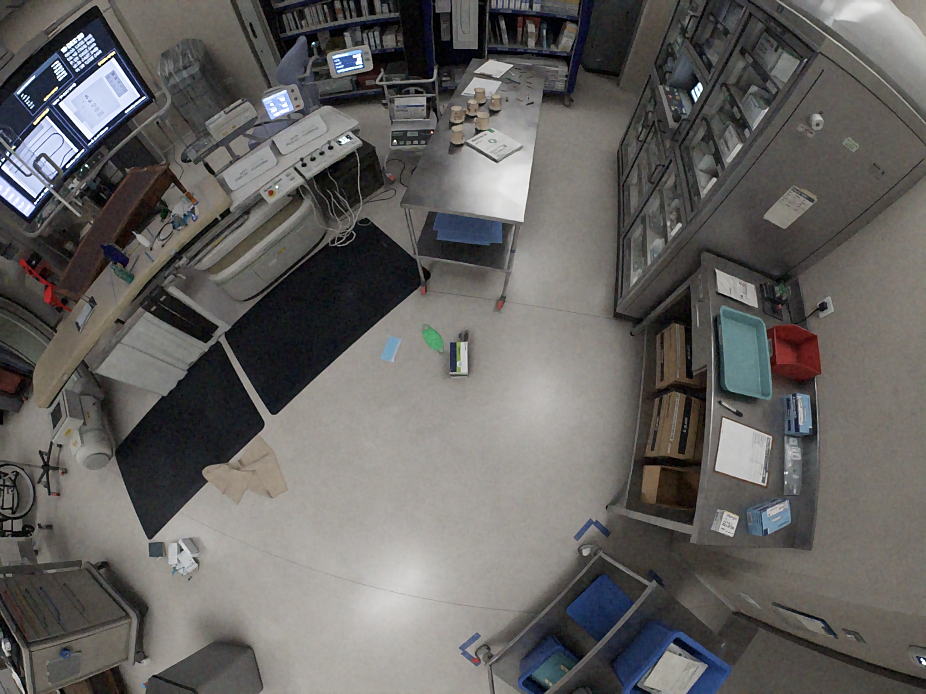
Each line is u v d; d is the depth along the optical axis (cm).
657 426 165.2
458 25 239.9
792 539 85.0
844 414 81.0
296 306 226.0
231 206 164.8
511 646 132.6
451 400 203.6
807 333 103.1
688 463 150.5
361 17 220.2
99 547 152.8
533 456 191.3
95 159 124.9
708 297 123.3
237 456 188.6
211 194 160.3
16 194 85.1
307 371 208.8
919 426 46.2
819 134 61.1
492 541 173.9
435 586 164.2
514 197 150.6
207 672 103.2
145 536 162.4
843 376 85.1
